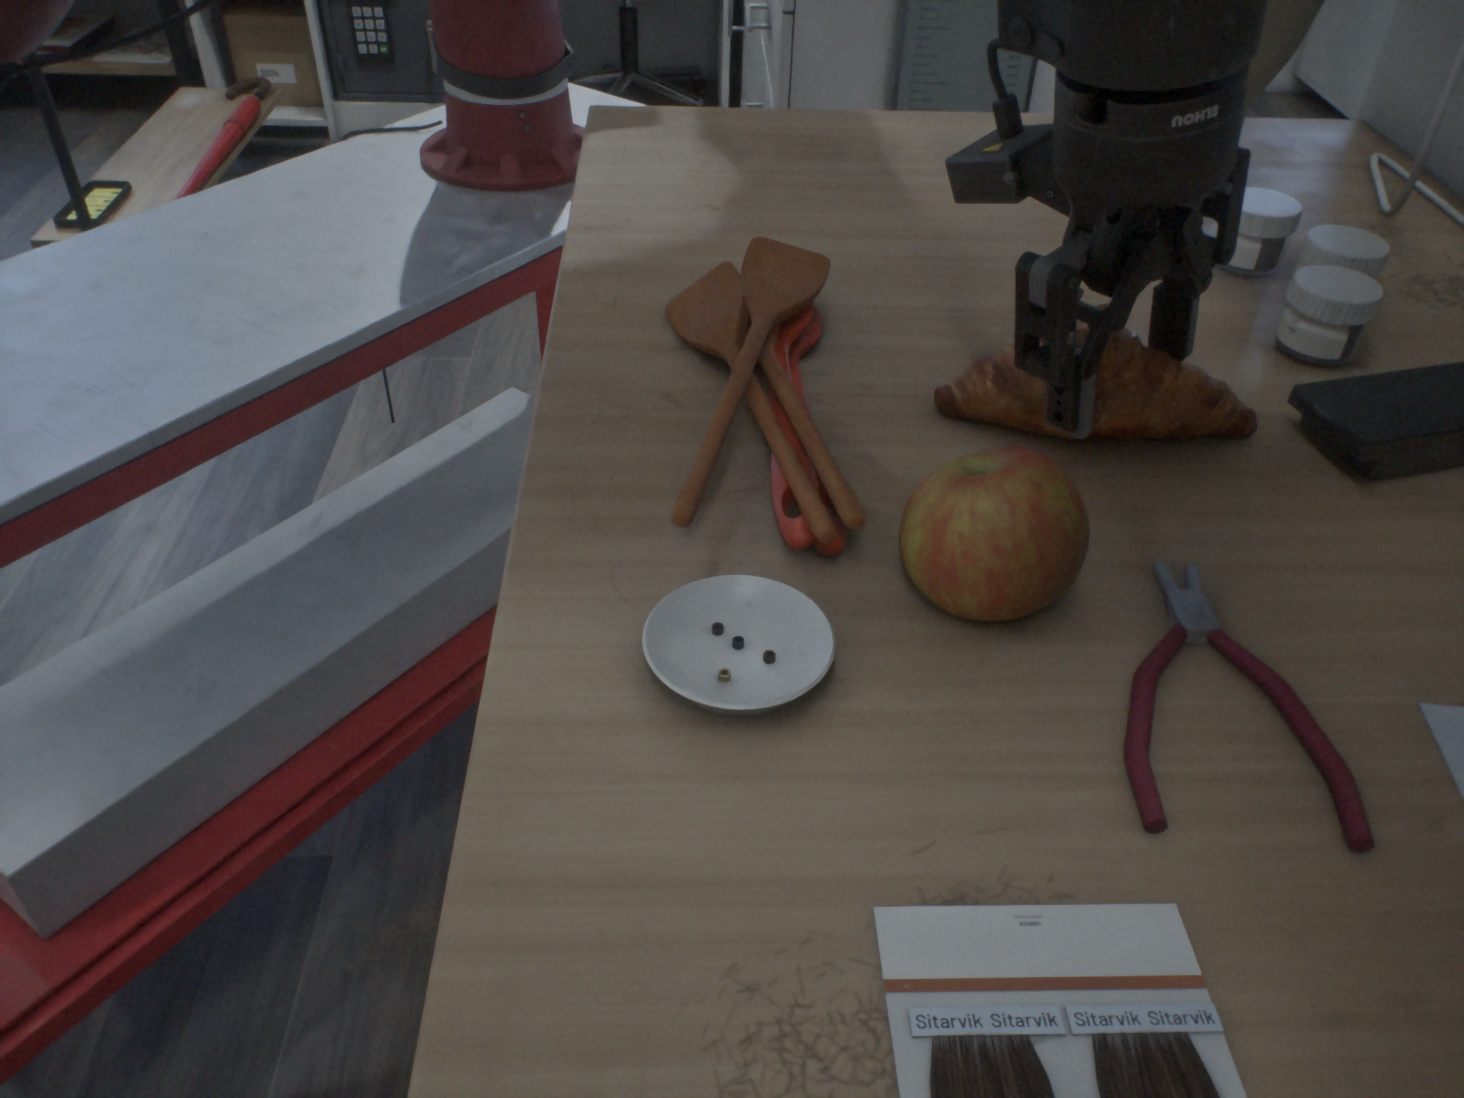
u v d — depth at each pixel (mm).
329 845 1468
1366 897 394
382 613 1330
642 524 537
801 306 645
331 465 2088
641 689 457
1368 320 647
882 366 652
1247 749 443
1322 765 431
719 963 368
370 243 1180
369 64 3164
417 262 1150
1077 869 399
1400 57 943
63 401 943
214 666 1258
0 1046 1047
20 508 852
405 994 1318
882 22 1901
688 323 665
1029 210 823
